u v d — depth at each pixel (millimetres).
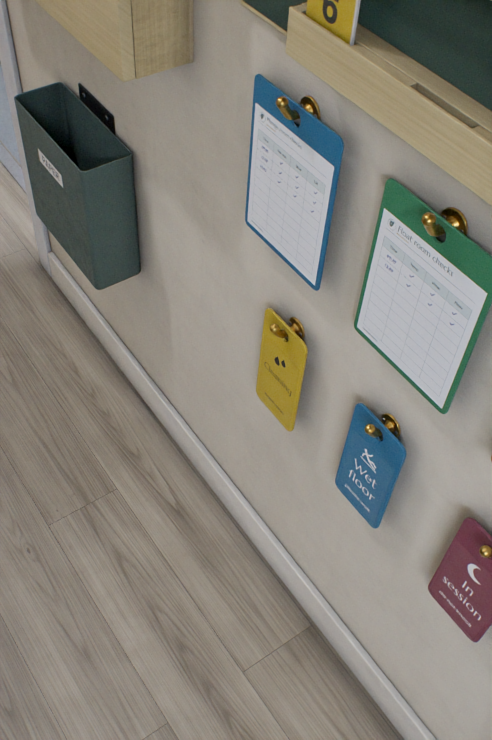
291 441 1235
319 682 1392
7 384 1785
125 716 1340
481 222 696
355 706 1368
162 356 1581
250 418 1335
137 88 1159
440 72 649
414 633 1159
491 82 610
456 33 618
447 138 626
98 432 1713
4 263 2035
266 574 1520
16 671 1380
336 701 1372
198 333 1368
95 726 1327
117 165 1255
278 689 1381
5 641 1413
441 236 748
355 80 688
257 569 1526
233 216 1080
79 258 1426
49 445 1686
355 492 1069
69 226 1394
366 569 1204
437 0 619
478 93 626
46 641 1417
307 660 1416
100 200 1283
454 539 913
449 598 976
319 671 1405
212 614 1464
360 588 1253
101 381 1803
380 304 840
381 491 1009
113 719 1336
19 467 1648
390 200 755
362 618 1298
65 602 1465
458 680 1104
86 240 1346
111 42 932
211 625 1450
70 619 1445
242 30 874
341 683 1392
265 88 849
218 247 1159
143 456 1679
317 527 1293
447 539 970
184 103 1059
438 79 649
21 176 2263
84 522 1573
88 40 984
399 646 1223
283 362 1089
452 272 724
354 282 903
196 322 1354
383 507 1022
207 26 930
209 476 1610
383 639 1263
